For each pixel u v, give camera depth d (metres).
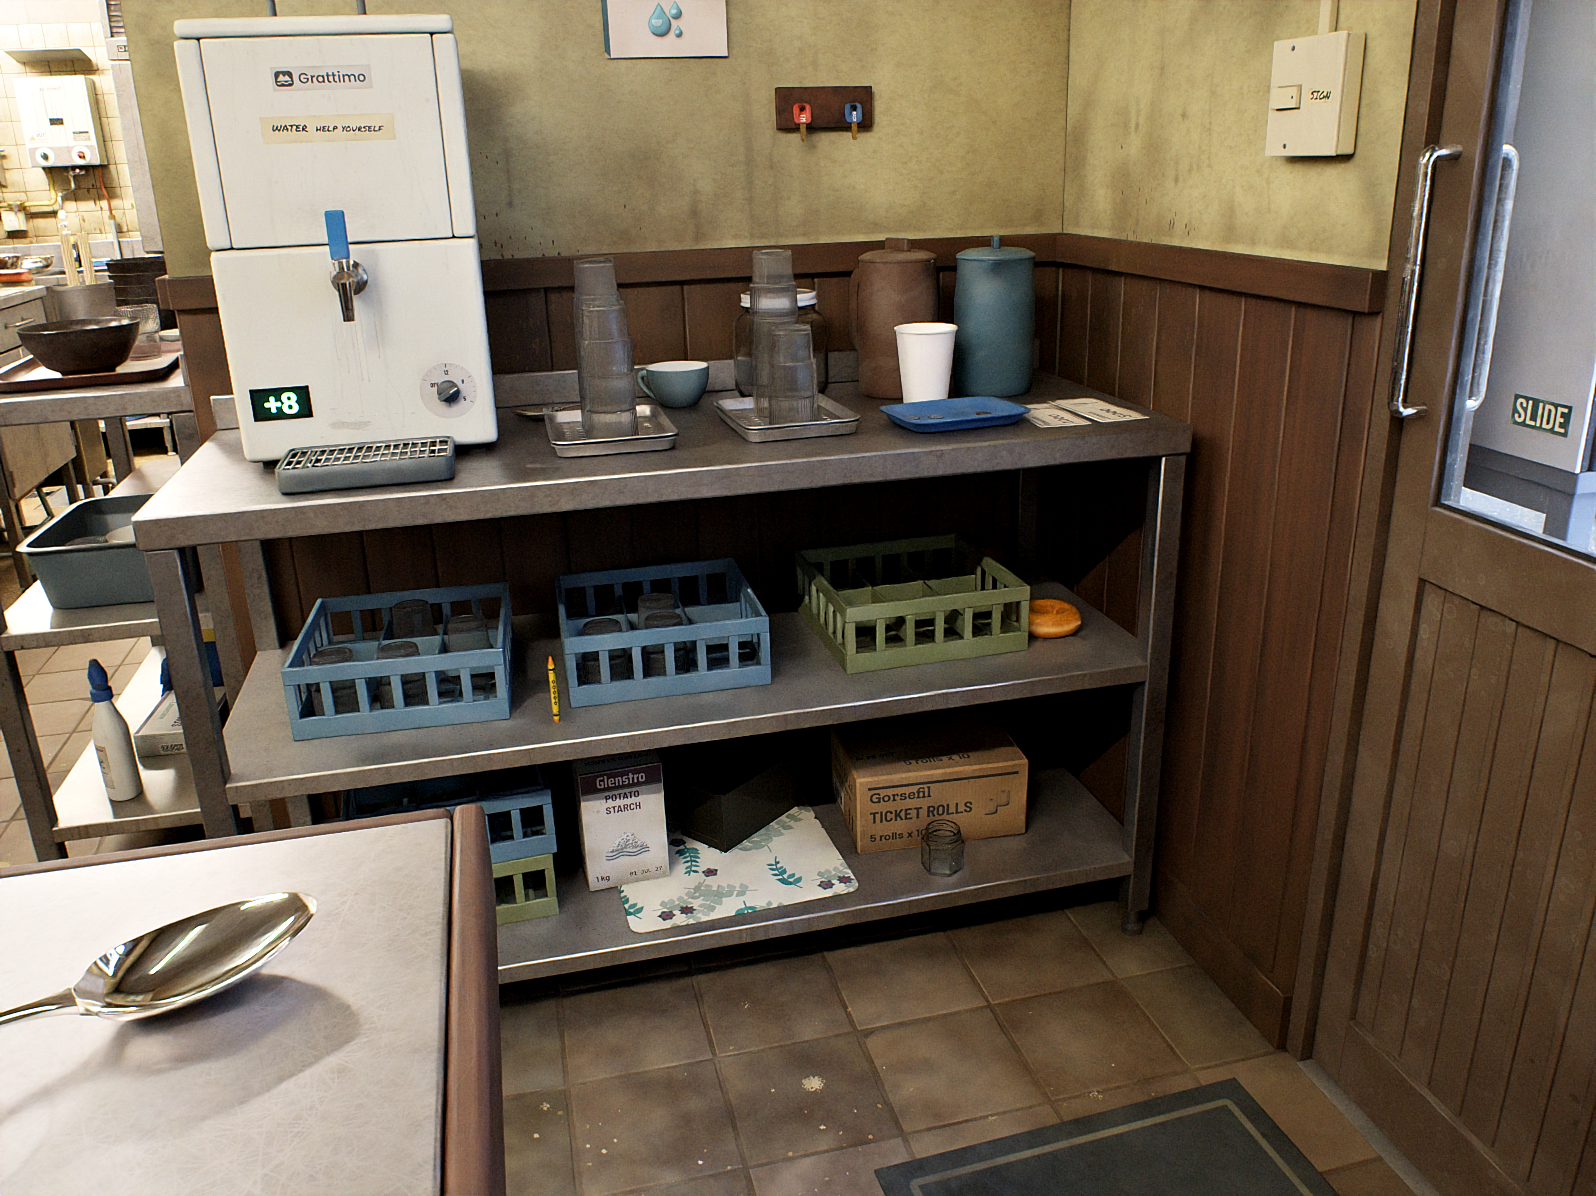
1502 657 1.216
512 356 1.849
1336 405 1.382
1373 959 1.466
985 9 1.853
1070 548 2.097
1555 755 1.166
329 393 1.489
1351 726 1.430
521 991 1.788
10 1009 0.328
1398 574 1.341
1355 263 1.325
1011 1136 1.487
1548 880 1.186
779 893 1.760
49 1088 0.319
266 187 1.399
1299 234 1.413
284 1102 0.313
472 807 0.460
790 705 1.618
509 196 1.776
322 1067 0.326
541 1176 1.455
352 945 0.378
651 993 1.776
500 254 1.799
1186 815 1.810
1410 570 1.322
